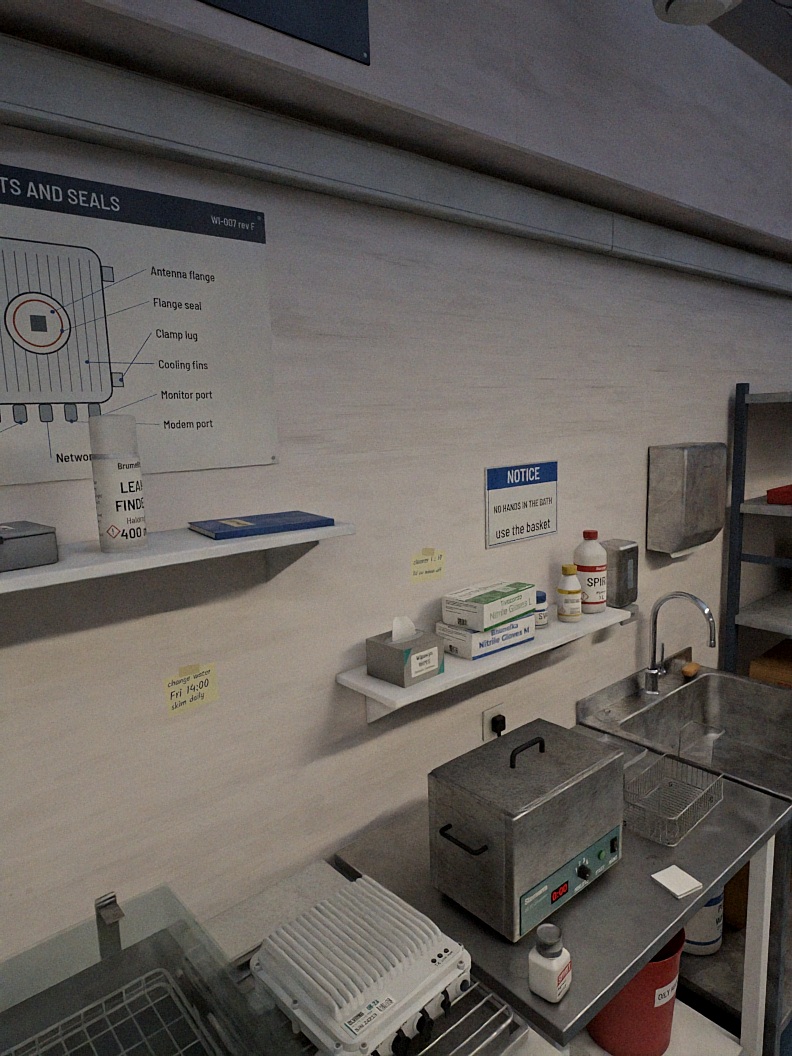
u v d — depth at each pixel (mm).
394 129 1355
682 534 2165
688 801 1626
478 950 1212
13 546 898
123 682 1183
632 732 2121
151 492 1183
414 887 1380
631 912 1291
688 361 2336
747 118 2126
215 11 1023
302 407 1362
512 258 1716
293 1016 990
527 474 1828
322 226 1352
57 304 1055
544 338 1828
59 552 1022
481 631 1522
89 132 1025
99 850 1184
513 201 1623
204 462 1235
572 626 1753
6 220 1001
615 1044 1707
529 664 1924
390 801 1625
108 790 1185
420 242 1518
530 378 1806
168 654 1231
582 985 1131
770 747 2304
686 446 2151
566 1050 1117
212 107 1134
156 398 1168
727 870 1401
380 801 1604
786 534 3048
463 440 1666
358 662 1520
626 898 1329
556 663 2008
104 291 1097
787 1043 1943
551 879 1256
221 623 1293
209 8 1017
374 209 1429
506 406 1756
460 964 1052
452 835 1294
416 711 1652
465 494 1689
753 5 2082
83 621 1130
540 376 1832
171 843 1271
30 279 1028
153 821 1244
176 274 1169
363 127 1341
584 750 1384
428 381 1574
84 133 1028
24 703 1084
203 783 1301
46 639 1096
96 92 1018
